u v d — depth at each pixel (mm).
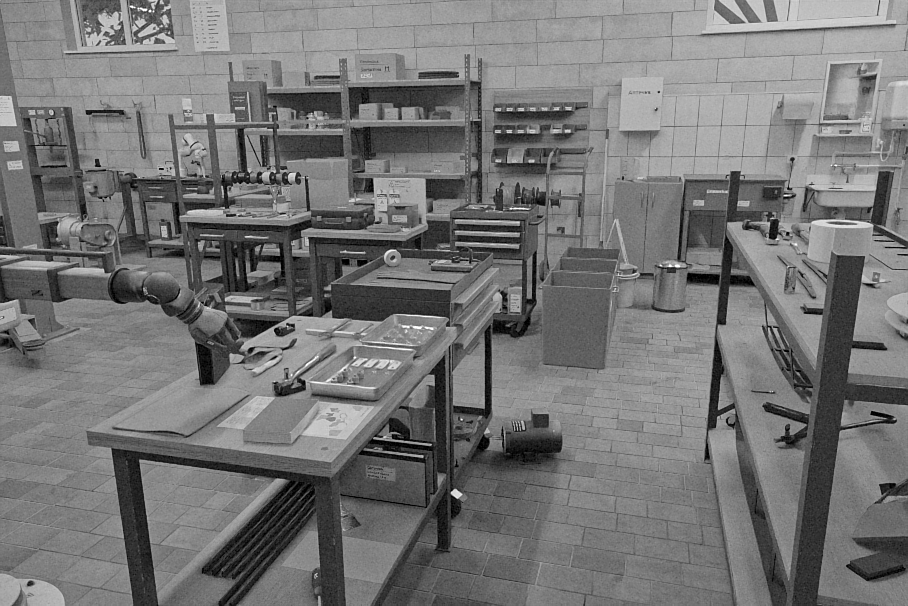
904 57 5751
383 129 7113
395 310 2442
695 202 5916
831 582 1312
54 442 3300
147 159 7973
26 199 4696
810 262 2015
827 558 1381
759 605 1939
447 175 6521
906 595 1278
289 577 1838
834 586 1301
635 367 4166
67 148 7847
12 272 1600
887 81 5823
